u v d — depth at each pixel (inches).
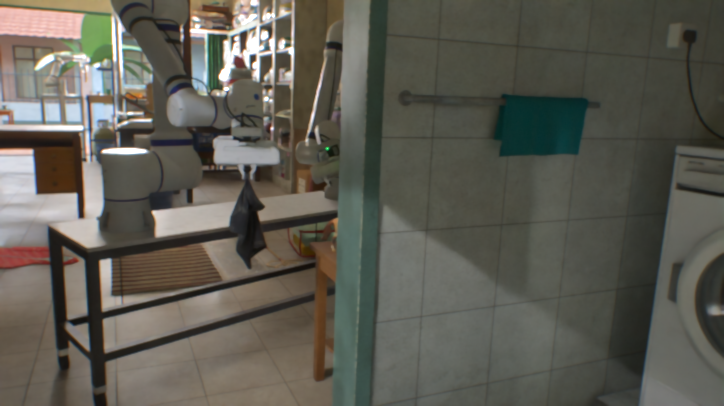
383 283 59.05
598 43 64.38
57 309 83.96
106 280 127.05
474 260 63.27
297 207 101.19
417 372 63.10
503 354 67.76
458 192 60.63
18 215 185.78
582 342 72.86
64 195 222.04
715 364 57.34
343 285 61.47
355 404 60.21
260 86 69.71
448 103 54.95
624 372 77.35
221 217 90.93
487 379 67.51
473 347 65.67
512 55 60.01
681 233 61.85
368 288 58.08
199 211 94.76
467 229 62.05
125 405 77.58
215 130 261.81
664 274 64.00
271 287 126.62
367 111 54.22
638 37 66.62
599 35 64.21
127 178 78.46
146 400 79.02
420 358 62.89
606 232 70.75
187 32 204.01
